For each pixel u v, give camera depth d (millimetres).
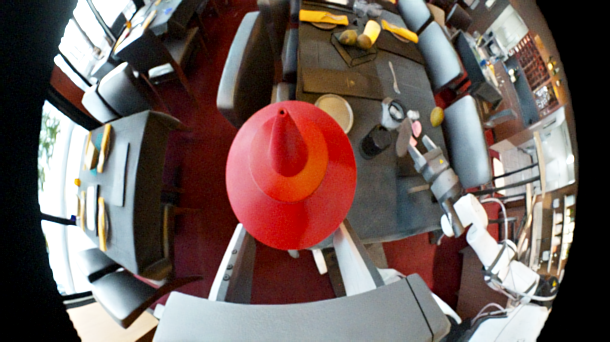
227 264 66
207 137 1325
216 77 1449
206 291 1073
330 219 83
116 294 291
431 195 625
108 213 428
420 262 1299
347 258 83
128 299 332
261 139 68
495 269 218
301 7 773
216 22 1621
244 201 79
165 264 592
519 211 1038
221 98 424
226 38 1566
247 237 90
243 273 73
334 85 656
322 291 1185
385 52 759
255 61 529
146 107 711
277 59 880
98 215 402
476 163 576
